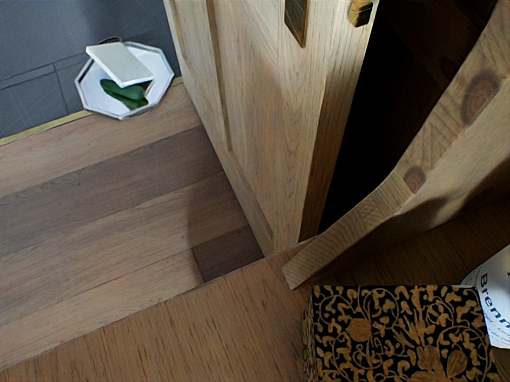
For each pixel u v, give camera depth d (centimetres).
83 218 138.6
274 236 99.3
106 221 137.7
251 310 36.9
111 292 127.2
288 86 51.4
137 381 34.7
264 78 64.6
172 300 37.6
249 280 38.1
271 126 71.1
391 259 38.5
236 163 117.5
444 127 23.9
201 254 131.4
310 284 37.7
